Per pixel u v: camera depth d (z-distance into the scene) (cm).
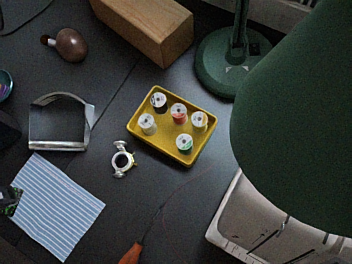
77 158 57.3
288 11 64.4
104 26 66.3
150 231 51.9
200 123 52.2
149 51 59.1
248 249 32.4
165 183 54.2
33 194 55.9
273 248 28.3
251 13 71.7
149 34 53.7
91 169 56.4
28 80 63.9
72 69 63.6
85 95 61.4
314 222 13.5
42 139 59.3
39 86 63.1
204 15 64.6
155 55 58.4
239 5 45.7
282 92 13.2
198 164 54.7
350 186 11.9
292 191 13.2
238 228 29.0
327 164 12.1
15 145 59.5
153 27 54.1
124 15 55.5
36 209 54.9
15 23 69.1
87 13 67.9
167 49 56.3
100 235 52.5
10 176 57.5
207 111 57.7
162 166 55.2
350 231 12.9
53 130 59.6
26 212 54.9
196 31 63.5
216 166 54.3
